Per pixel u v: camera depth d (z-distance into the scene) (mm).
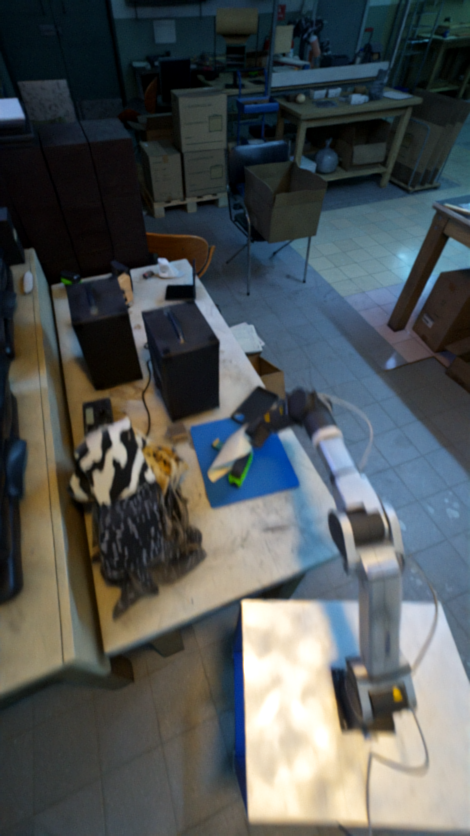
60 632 633
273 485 991
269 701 706
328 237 3548
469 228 1910
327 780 643
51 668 601
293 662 744
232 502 959
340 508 612
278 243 3470
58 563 704
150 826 1150
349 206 3997
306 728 683
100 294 1078
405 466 1942
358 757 660
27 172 1324
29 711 1314
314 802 627
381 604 550
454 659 750
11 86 5044
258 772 648
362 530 565
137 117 4155
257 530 917
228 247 3420
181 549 794
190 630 1465
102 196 1465
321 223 3738
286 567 861
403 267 3202
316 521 931
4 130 1229
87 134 1378
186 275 1657
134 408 1165
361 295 2933
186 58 4740
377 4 5863
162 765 1228
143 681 1363
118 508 748
